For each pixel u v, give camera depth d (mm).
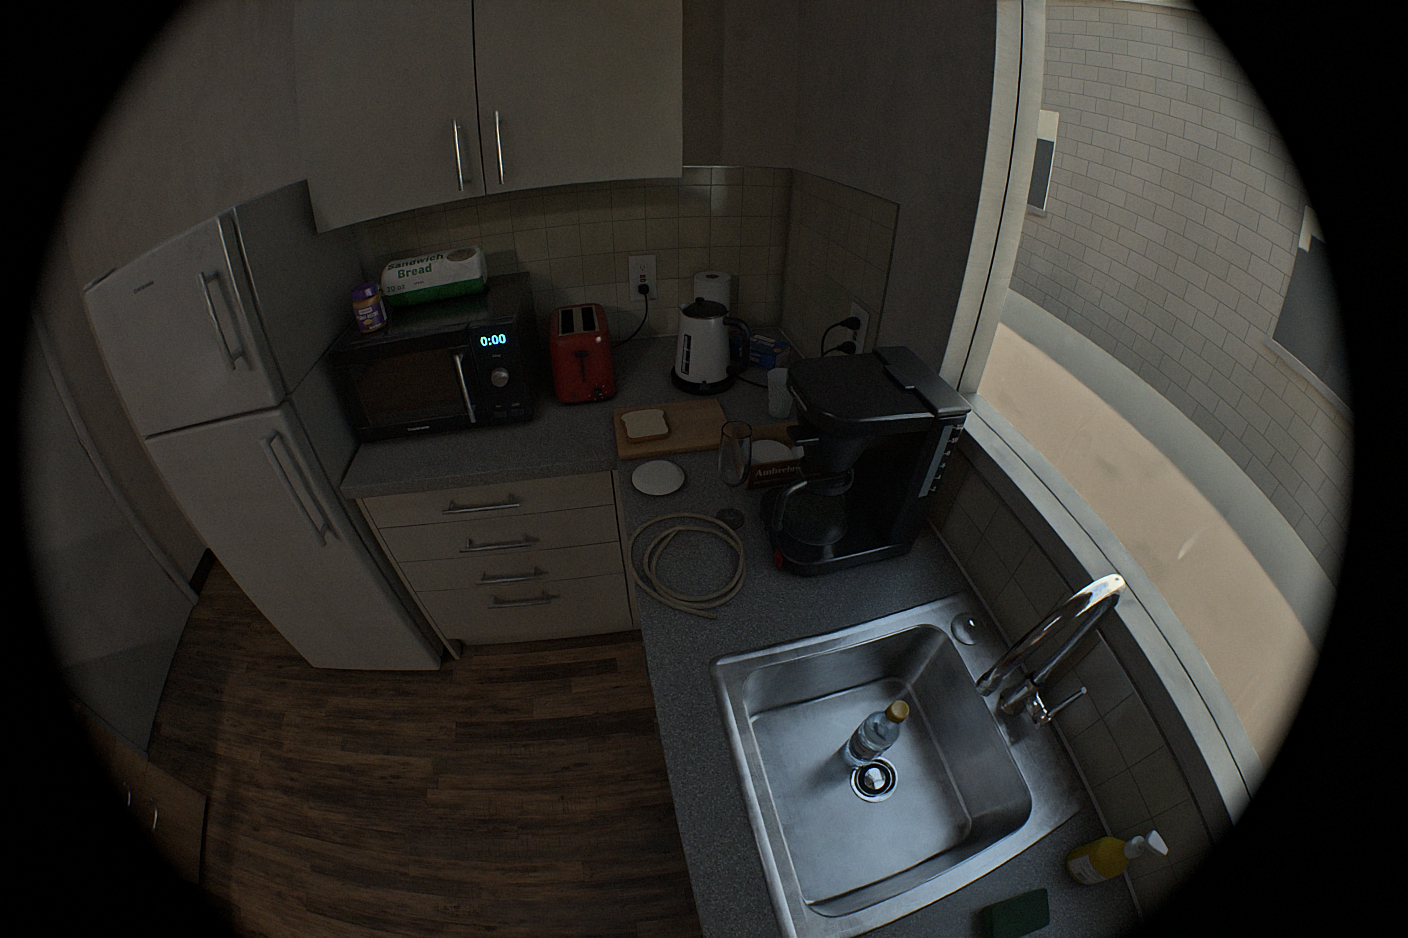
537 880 971
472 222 1259
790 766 698
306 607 1188
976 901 350
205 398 736
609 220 1349
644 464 1052
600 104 893
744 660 701
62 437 745
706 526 934
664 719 625
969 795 586
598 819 1154
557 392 1256
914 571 829
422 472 1052
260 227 697
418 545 1205
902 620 743
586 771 1283
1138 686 399
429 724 1351
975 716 614
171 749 903
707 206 1377
